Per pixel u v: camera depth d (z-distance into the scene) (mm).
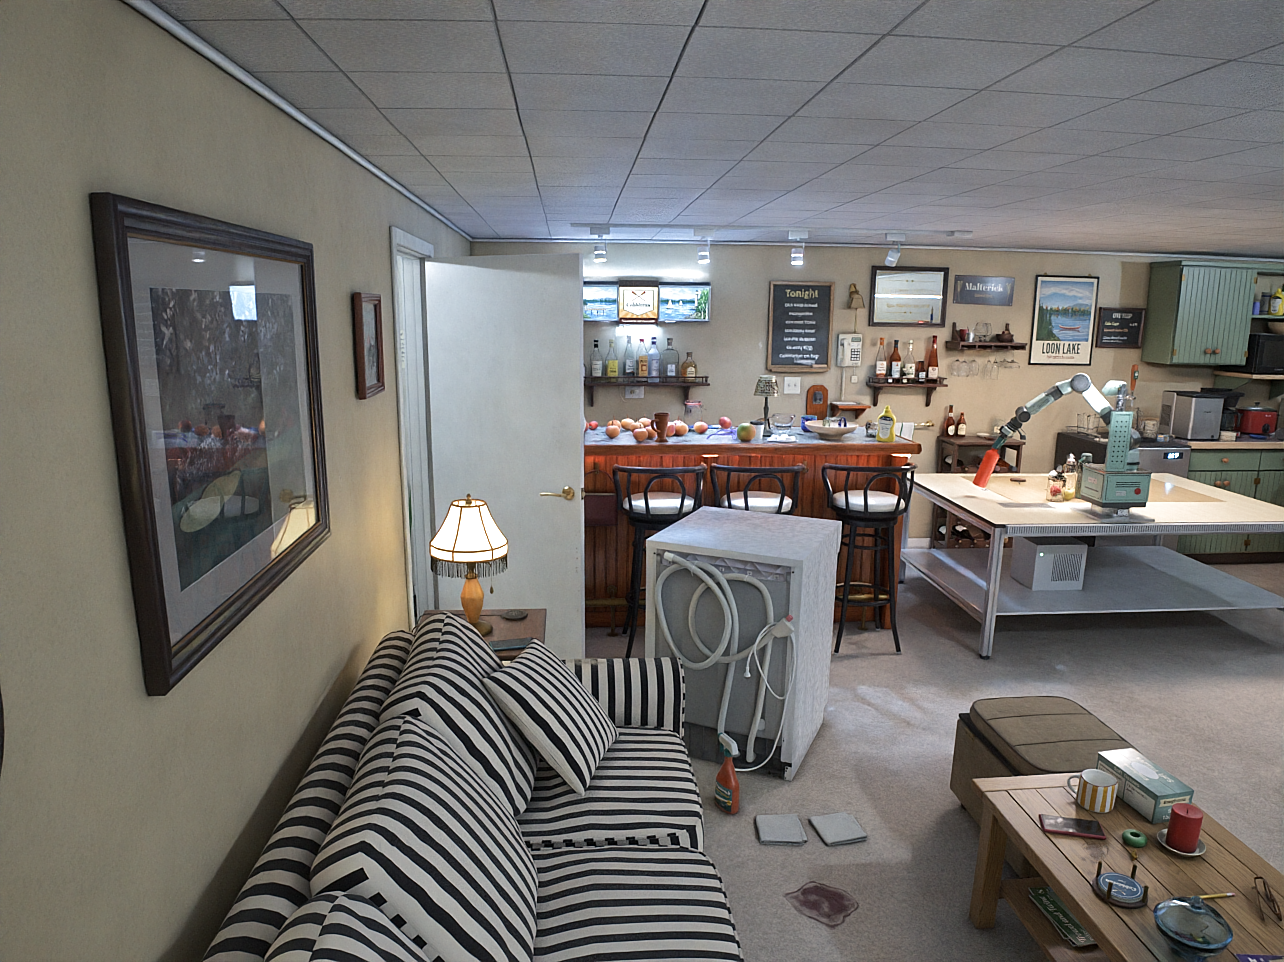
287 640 1916
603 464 4489
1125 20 1284
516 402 3821
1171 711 3656
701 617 3158
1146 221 3984
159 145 1302
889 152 2455
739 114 2016
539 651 2440
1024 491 4832
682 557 3149
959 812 2926
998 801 2218
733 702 3168
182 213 1317
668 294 5622
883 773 3186
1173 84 1627
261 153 1754
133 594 1227
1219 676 4010
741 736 3199
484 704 2129
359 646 2576
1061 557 4553
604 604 4512
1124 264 5891
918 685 3950
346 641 2427
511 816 1911
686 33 1419
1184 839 1961
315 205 2144
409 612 3359
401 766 1650
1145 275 5919
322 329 2213
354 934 1188
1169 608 4293
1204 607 4304
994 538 4114
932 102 1853
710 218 4317
